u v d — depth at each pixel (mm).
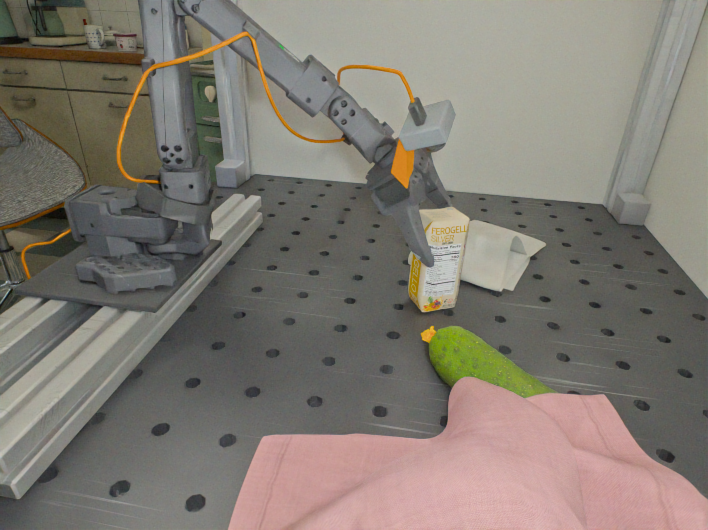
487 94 735
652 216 689
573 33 678
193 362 417
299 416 366
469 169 795
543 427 258
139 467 323
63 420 335
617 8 655
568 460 242
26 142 1877
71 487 308
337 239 640
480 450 228
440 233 448
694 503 235
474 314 494
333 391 391
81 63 2195
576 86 709
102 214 427
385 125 424
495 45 702
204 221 430
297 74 377
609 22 664
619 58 682
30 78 2275
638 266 598
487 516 193
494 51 706
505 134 759
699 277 555
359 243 631
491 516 192
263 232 652
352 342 448
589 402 322
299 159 839
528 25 683
